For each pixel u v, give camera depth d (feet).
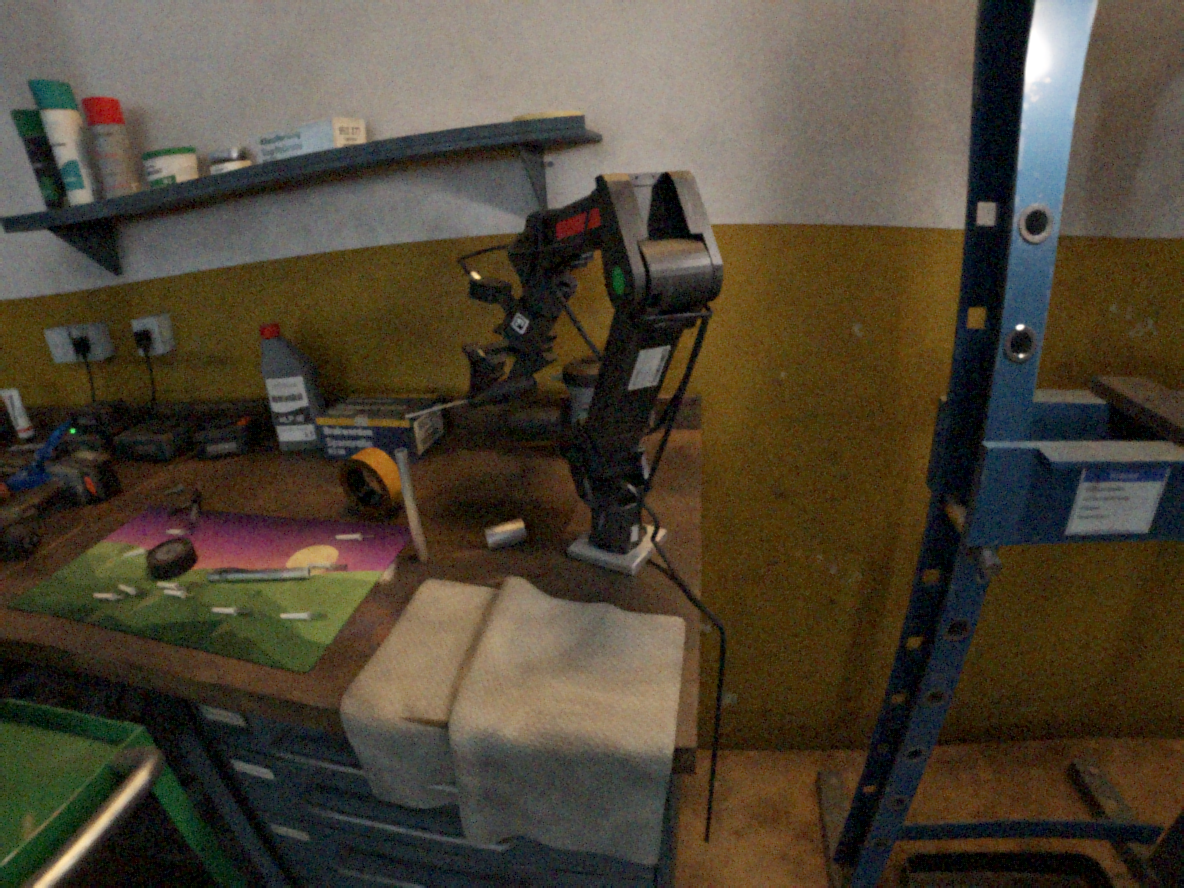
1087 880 3.342
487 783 1.718
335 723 1.790
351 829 2.303
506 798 1.752
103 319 4.074
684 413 3.550
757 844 3.979
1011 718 4.333
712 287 1.710
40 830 1.481
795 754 4.703
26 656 2.040
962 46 2.668
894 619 4.090
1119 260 2.933
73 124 3.165
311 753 2.099
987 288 2.117
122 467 3.590
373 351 3.849
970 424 2.339
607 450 2.233
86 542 2.699
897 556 3.889
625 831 1.770
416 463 3.372
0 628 2.073
